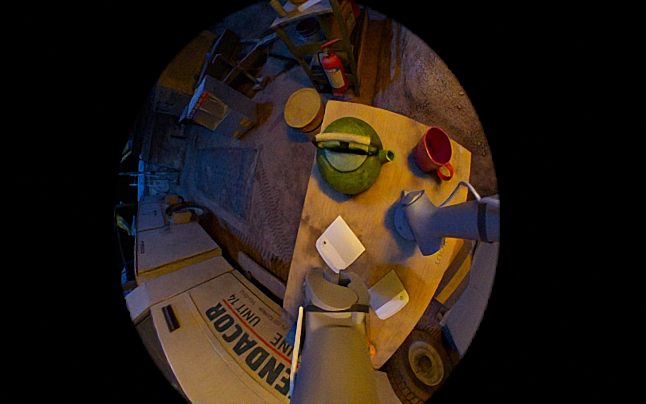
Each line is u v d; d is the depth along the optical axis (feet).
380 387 1.486
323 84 3.577
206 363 1.271
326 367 0.215
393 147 1.033
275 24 1.275
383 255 1.186
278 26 1.321
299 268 1.616
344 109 1.180
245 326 2.294
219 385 1.072
